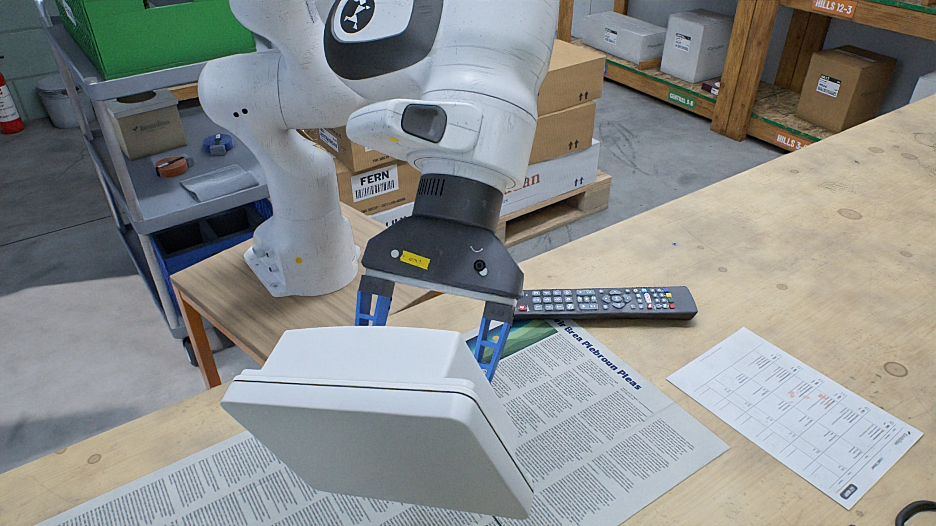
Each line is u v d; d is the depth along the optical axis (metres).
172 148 2.019
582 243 0.922
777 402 0.676
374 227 1.297
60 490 0.597
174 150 2.013
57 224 2.623
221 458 0.624
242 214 2.237
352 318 1.069
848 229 0.946
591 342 0.752
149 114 1.932
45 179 2.939
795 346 0.745
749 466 0.612
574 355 0.735
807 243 0.917
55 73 3.447
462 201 0.449
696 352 0.738
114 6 1.445
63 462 0.622
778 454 0.622
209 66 0.943
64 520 0.571
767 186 1.052
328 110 0.948
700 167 2.981
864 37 3.034
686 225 0.958
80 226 2.609
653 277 0.855
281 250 1.081
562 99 2.274
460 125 0.434
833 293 0.824
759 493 0.588
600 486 0.595
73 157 3.120
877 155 1.140
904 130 1.224
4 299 2.228
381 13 0.469
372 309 1.088
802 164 1.114
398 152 0.469
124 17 1.465
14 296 2.241
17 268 2.377
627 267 0.873
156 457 0.626
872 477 0.600
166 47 1.544
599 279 0.852
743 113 3.125
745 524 0.563
